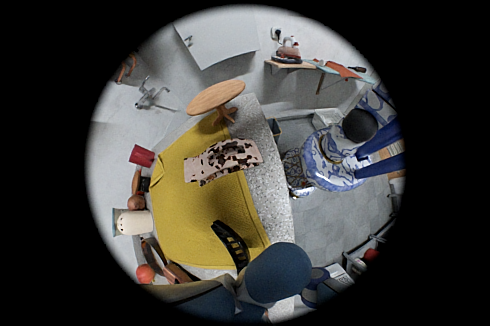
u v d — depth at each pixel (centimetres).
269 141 13.0
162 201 15.6
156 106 36.6
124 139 18.4
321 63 21.7
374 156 52.1
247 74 53.1
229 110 16.3
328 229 57.8
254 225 9.8
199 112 9.5
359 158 20.8
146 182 18.3
